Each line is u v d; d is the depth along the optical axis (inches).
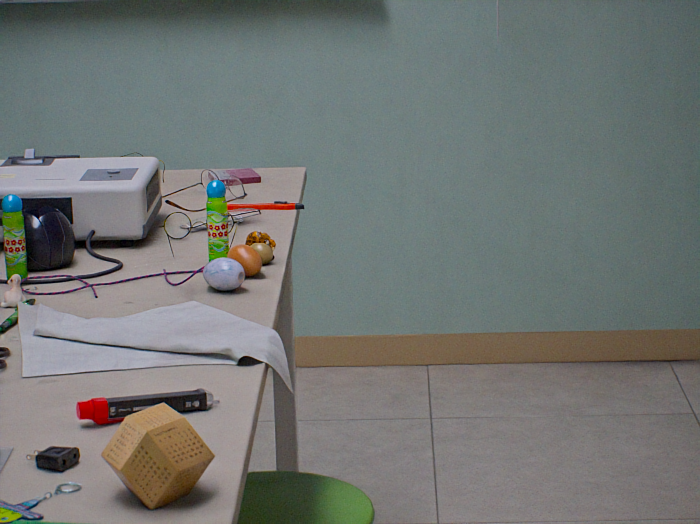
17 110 169.34
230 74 168.07
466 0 165.86
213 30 167.03
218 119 169.20
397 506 140.82
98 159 111.00
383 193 170.74
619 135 168.85
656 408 161.15
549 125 168.73
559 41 166.67
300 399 166.05
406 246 172.04
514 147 169.34
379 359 174.78
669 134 168.73
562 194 170.42
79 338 86.71
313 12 166.42
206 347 83.87
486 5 165.94
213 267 94.58
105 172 107.07
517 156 169.56
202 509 66.50
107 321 89.18
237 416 76.28
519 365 174.06
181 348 84.53
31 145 170.19
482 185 170.35
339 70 167.78
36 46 167.73
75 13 166.86
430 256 172.25
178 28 167.05
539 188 170.32
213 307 92.41
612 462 148.69
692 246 171.49
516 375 171.16
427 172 170.13
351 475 147.41
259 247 99.95
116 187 103.72
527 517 138.03
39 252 99.60
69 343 86.82
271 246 100.14
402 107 168.56
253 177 121.02
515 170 169.91
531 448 152.32
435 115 168.70
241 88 168.39
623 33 166.36
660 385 167.23
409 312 173.73
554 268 172.31
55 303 93.86
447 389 167.72
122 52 167.73
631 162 169.49
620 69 167.23
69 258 100.96
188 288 96.05
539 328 173.90
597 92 167.83
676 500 140.47
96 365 83.37
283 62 167.68
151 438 65.77
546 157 169.53
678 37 166.35
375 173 170.25
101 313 91.85
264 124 169.24
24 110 169.33
